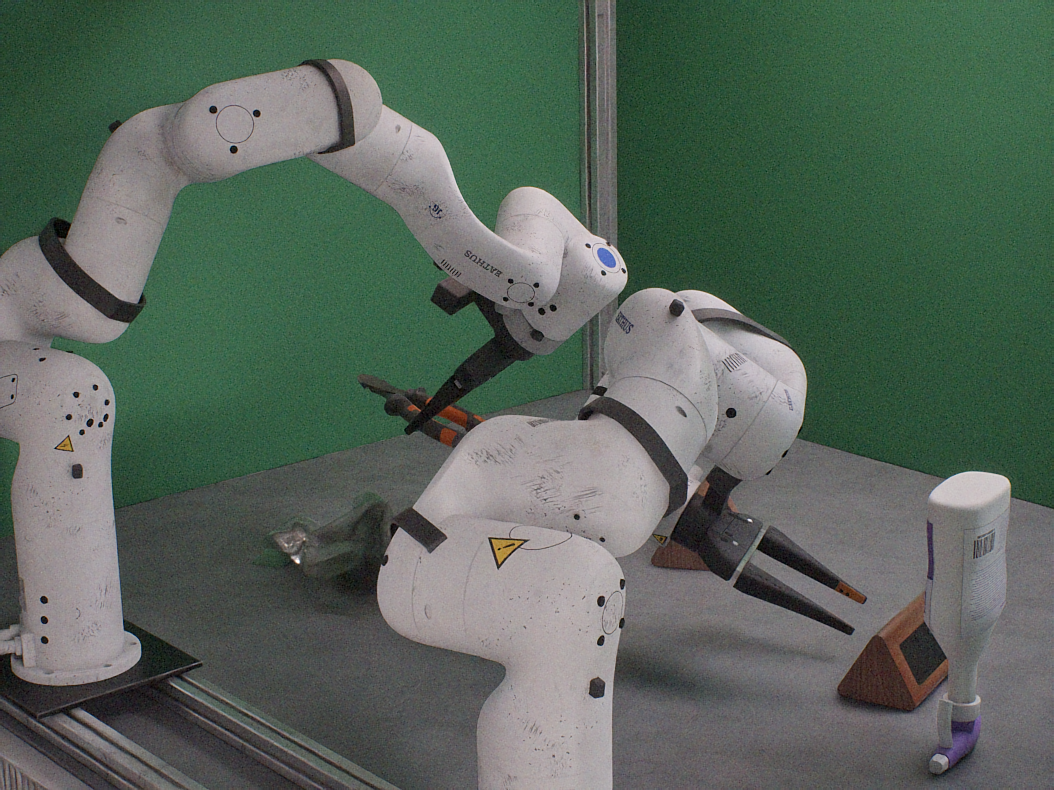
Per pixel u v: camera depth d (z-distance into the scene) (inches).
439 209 76.46
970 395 97.34
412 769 69.09
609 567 51.30
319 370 104.17
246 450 102.04
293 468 103.34
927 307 98.33
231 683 76.59
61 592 72.78
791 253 104.61
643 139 111.56
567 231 79.94
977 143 94.08
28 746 71.75
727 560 74.10
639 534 53.86
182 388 98.69
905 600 83.65
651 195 111.95
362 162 76.09
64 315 71.86
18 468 71.88
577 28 111.59
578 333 116.35
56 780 69.05
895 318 100.04
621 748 70.39
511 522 53.09
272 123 71.71
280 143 71.97
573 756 51.87
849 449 104.17
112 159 72.82
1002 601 67.85
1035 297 93.26
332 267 103.42
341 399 105.53
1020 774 67.84
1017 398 95.20
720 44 105.60
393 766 69.35
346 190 103.05
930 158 96.39
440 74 105.69
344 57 101.32
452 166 107.49
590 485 53.50
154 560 90.18
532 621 50.50
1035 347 93.81
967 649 67.16
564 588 50.41
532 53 109.73
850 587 77.54
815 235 103.07
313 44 99.89
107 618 74.00
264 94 71.70
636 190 112.81
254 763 69.79
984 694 74.27
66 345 93.86
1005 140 92.83
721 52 105.65
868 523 93.24
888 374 101.11
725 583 85.99
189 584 87.12
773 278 105.96
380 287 105.81
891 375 100.97
